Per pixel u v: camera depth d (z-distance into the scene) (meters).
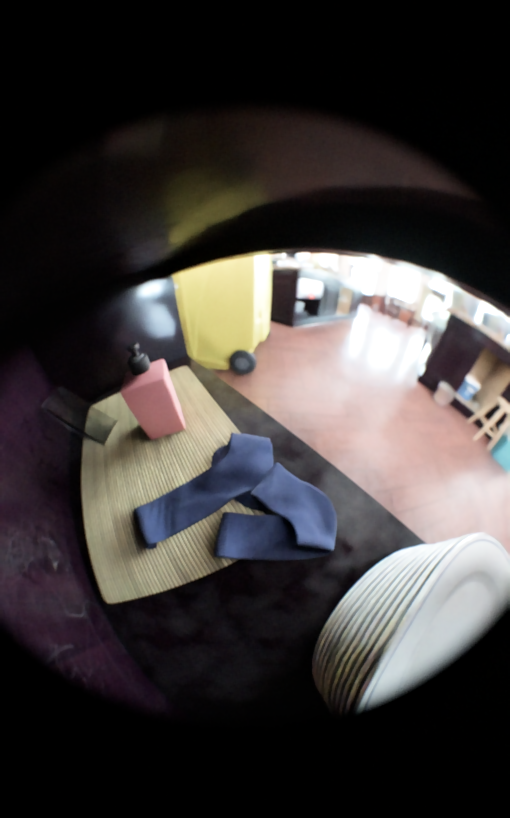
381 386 1.175
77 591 0.075
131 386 0.223
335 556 0.159
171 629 0.085
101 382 0.416
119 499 0.217
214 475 0.247
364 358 1.545
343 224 0.064
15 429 0.125
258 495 0.214
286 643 0.074
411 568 0.072
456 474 0.530
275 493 0.223
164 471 0.261
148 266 0.264
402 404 1.012
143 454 0.284
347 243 0.075
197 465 0.270
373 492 0.599
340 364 1.409
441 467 0.596
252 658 0.058
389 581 0.076
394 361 1.574
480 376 0.764
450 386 0.938
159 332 0.458
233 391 0.412
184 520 0.203
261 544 0.179
